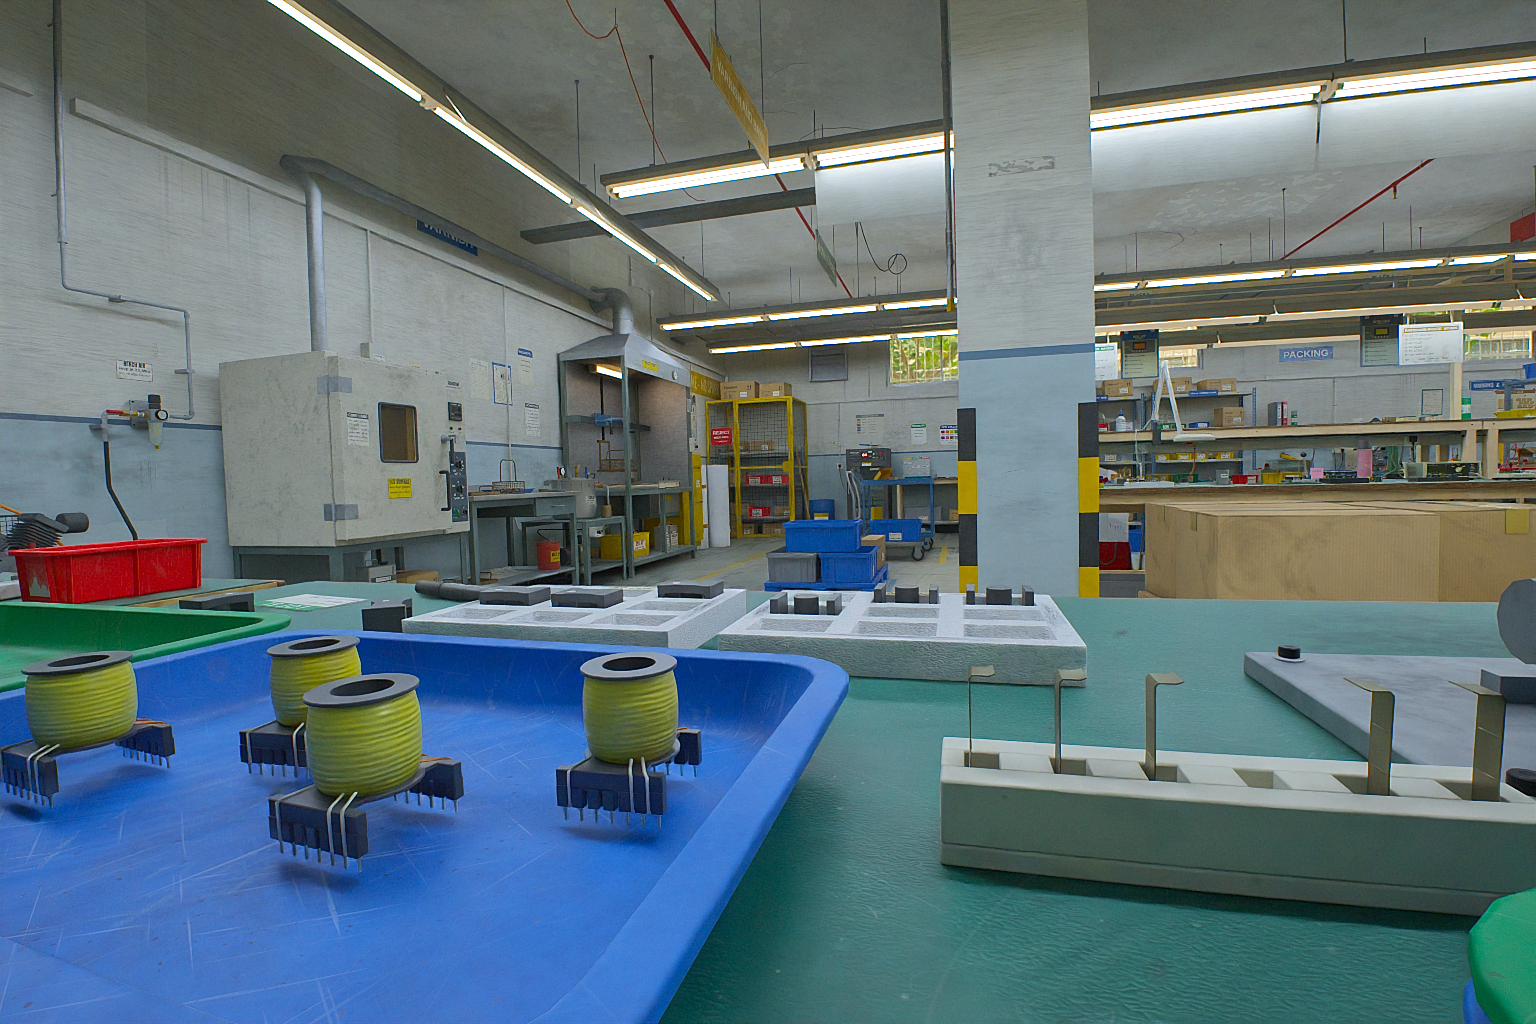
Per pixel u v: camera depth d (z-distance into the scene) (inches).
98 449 110.72
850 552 199.69
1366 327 162.19
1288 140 126.96
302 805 7.13
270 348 140.65
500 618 17.28
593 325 269.58
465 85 166.20
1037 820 6.86
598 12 141.68
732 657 11.40
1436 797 6.22
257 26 136.75
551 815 8.31
